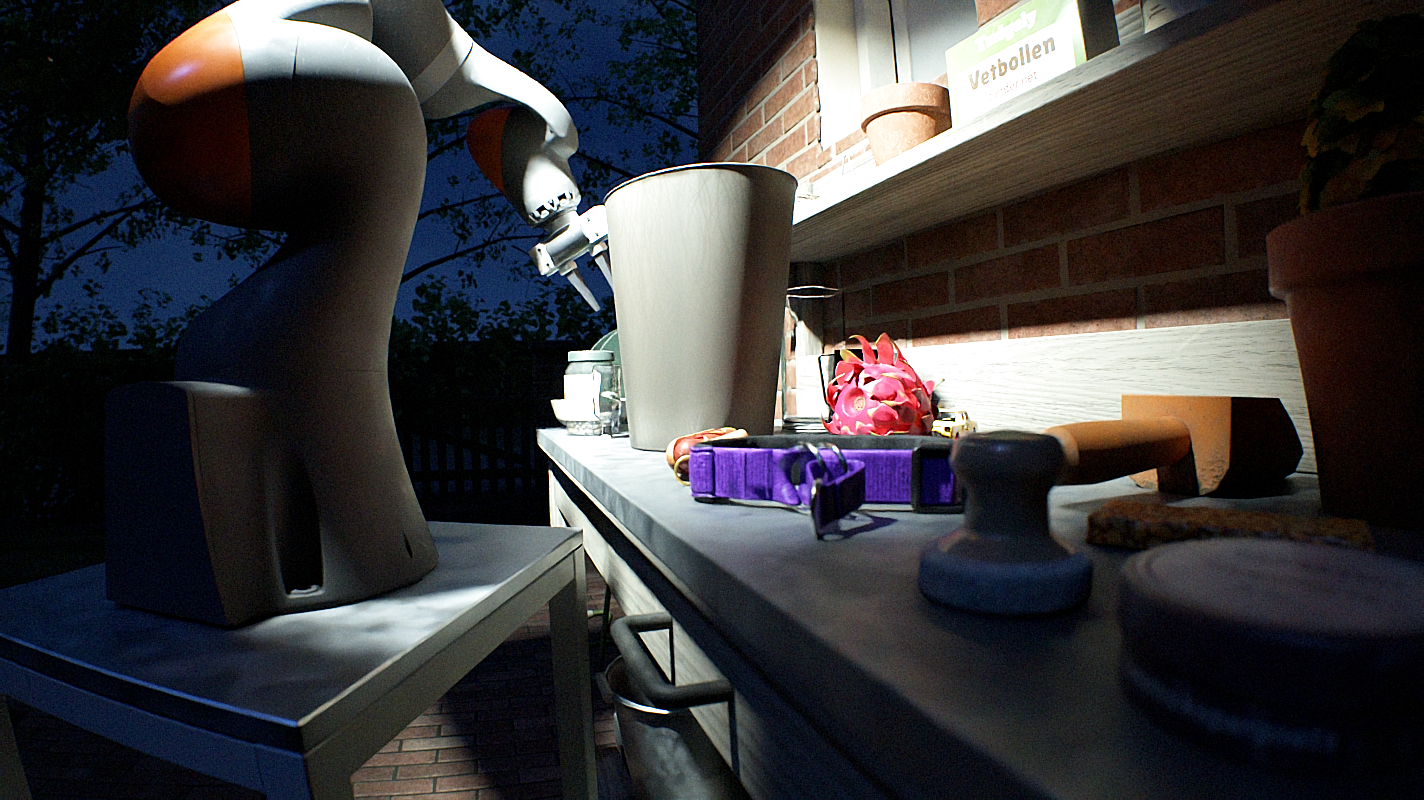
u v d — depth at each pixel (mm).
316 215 436
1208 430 344
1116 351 580
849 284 1210
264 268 427
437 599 428
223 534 352
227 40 385
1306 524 207
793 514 365
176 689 259
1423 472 213
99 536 3412
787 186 694
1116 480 431
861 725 160
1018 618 185
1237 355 457
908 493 356
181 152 379
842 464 343
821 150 1307
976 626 183
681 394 699
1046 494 199
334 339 434
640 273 712
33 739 1248
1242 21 324
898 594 218
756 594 228
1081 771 104
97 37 2647
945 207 852
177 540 343
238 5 440
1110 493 382
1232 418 330
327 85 414
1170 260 587
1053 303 750
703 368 691
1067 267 726
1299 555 130
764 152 1557
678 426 705
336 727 270
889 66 1311
